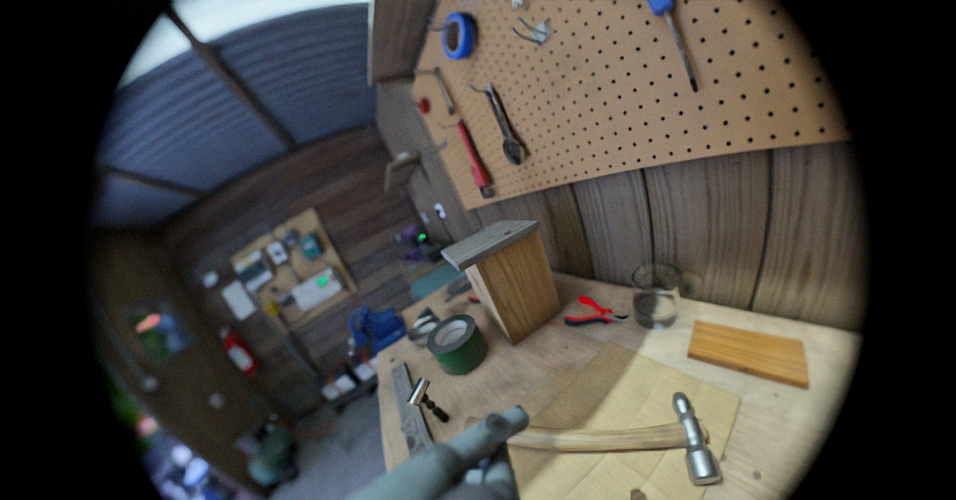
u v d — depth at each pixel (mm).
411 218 1794
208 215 910
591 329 334
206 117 446
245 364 1005
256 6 232
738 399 102
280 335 1263
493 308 373
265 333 1219
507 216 664
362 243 1611
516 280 361
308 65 624
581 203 397
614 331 302
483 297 414
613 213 342
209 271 945
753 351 119
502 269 347
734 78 85
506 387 303
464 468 59
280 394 1262
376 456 886
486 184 567
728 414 99
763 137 88
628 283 379
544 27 213
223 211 983
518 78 320
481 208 784
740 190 141
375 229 1653
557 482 141
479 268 332
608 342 286
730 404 105
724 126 119
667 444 112
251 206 1114
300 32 434
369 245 1641
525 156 430
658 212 263
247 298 1136
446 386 353
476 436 74
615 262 389
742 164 127
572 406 221
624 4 120
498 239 336
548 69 264
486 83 388
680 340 214
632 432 141
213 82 350
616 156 264
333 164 1416
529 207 548
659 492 85
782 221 104
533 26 226
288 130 984
